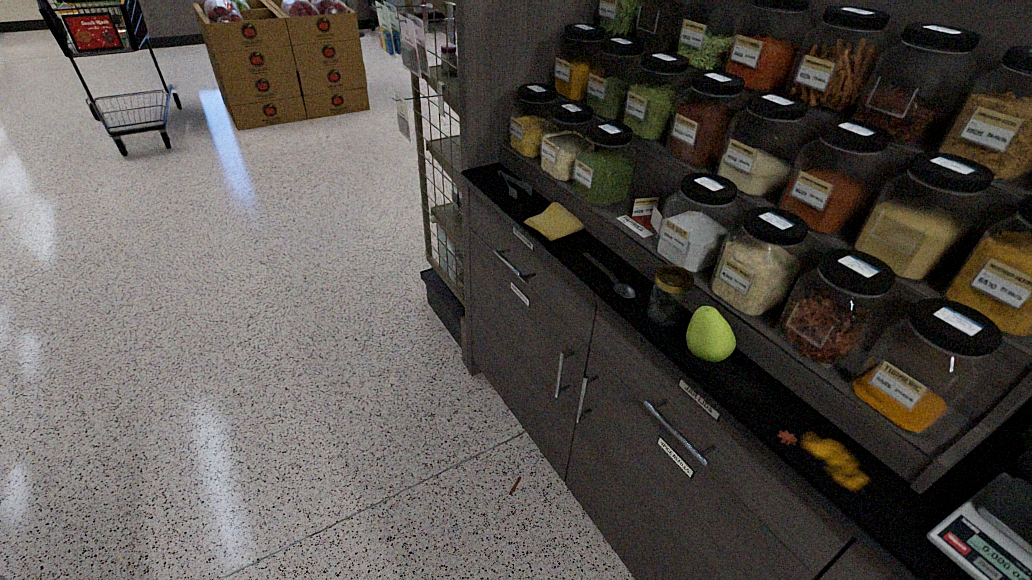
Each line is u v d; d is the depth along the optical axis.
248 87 3.763
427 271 2.392
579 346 1.309
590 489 1.510
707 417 0.982
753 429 0.861
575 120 1.277
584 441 1.448
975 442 0.767
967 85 0.898
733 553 1.042
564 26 1.441
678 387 1.028
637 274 1.171
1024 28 0.818
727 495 1.003
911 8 0.931
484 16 1.310
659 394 1.088
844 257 0.840
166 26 5.315
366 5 6.148
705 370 0.954
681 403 1.035
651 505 1.251
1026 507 0.722
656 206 1.241
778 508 0.899
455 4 1.392
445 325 2.329
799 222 0.919
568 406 1.465
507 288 1.569
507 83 1.450
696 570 1.173
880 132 0.878
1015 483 0.750
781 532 0.911
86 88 3.603
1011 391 0.749
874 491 0.778
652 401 1.116
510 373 1.760
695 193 0.992
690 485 1.094
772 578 0.967
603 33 1.355
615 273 1.171
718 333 0.907
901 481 0.793
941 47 0.823
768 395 0.914
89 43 2.984
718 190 1.000
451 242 2.157
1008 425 0.883
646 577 1.385
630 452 1.258
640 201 1.223
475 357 2.018
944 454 0.749
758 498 0.933
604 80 1.277
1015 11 0.821
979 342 0.696
